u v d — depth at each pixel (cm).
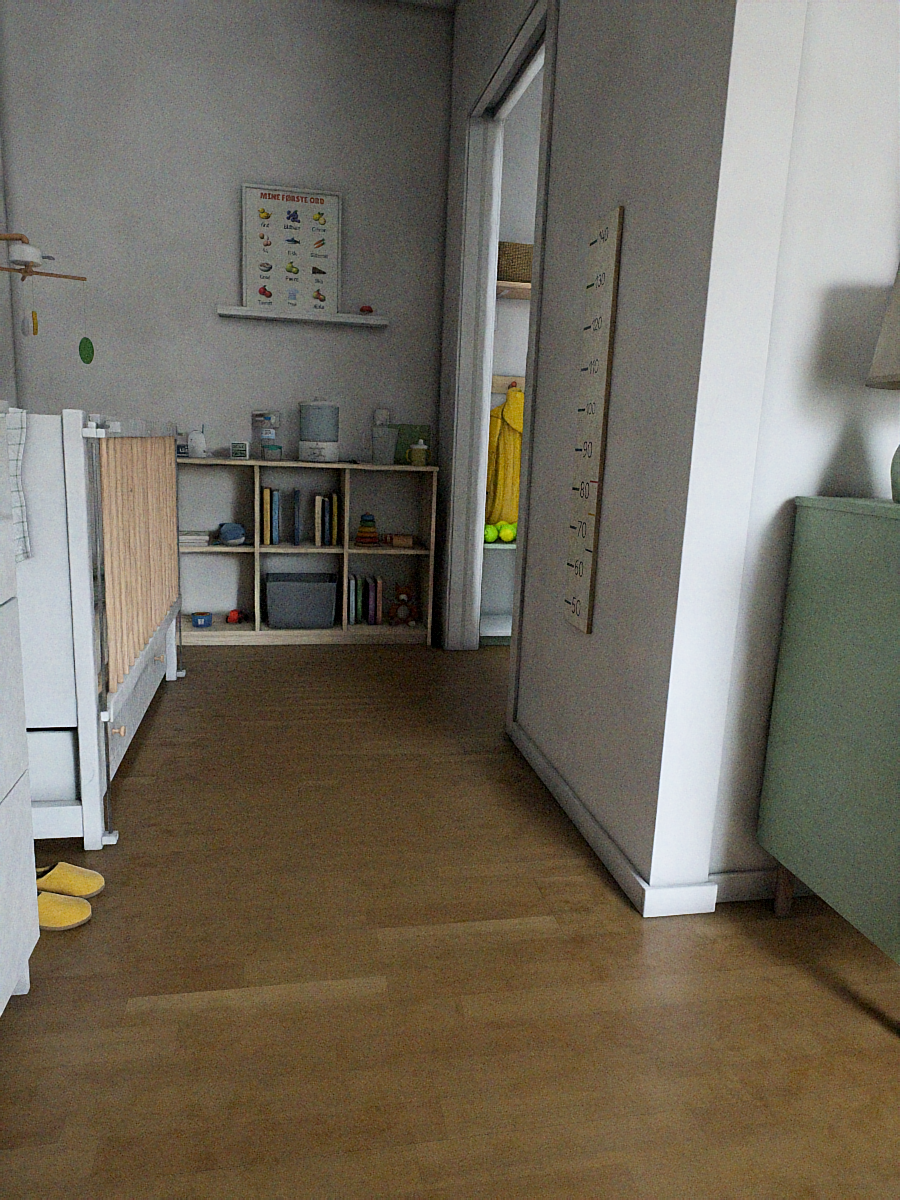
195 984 131.1
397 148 341.8
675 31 145.3
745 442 140.6
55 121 316.7
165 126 324.1
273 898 156.2
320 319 339.8
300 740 237.4
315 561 368.2
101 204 325.3
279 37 325.4
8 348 322.2
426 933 147.2
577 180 193.9
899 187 139.7
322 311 343.8
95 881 154.8
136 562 203.8
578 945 145.5
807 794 143.4
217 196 332.7
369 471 364.7
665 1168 101.0
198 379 345.3
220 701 268.8
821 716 139.7
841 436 147.1
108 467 171.9
